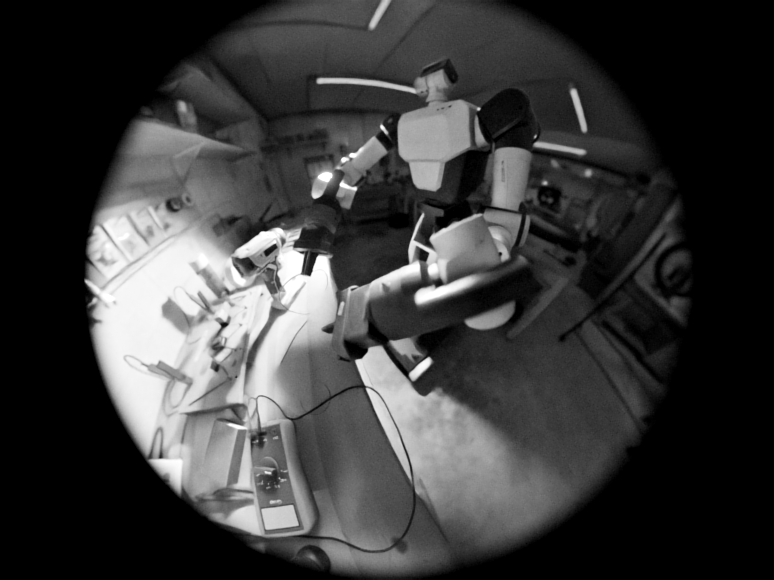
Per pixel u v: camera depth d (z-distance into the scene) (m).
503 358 0.976
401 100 1.635
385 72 0.906
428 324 0.114
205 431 0.109
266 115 1.279
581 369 0.702
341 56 0.599
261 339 0.291
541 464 0.346
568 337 0.964
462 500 0.325
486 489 0.343
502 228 0.250
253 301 0.347
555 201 2.339
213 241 0.505
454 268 0.132
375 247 2.364
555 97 0.615
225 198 0.622
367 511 0.079
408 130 0.328
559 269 0.583
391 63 0.757
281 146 1.607
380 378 0.962
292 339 0.296
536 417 0.581
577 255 0.663
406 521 0.068
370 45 0.511
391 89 1.288
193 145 0.237
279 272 0.498
